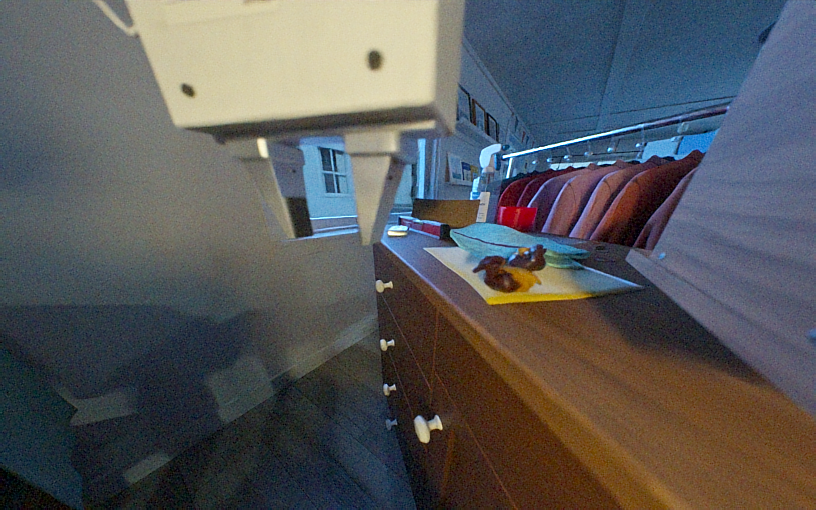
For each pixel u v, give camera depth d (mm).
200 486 631
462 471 258
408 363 409
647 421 79
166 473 658
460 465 261
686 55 1413
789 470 65
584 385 94
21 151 391
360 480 652
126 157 480
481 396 178
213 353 716
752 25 1167
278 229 756
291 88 84
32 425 340
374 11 67
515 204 763
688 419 80
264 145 109
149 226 534
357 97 79
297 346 969
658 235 398
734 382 97
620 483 69
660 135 3079
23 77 376
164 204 543
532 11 1111
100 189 465
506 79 1741
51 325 463
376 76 74
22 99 380
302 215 137
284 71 82
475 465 206
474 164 1928
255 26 79
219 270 669
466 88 1493
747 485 61
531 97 2035
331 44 74
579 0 1045
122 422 589
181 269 600
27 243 418
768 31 669
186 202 573
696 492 60
